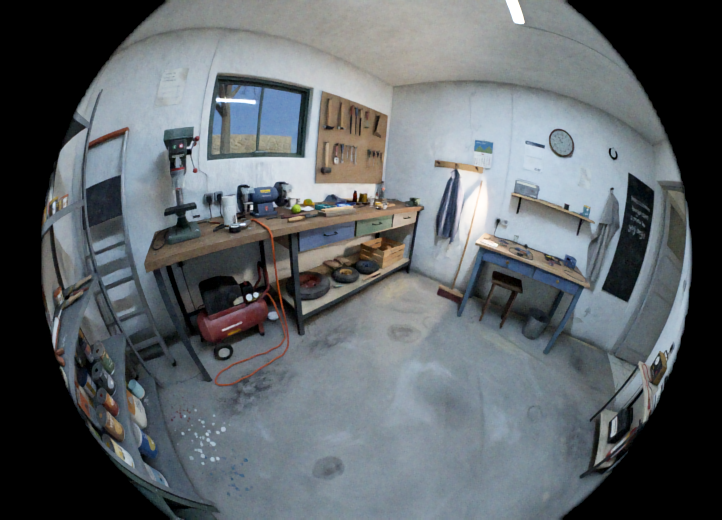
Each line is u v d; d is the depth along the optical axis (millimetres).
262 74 1043
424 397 1069
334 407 982
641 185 519
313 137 1651
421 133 2105
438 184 2174
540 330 1412
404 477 599
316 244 1345
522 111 1296
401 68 1574
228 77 904
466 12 504
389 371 1262
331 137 1767
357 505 449
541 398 894
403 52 1242
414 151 2237
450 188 2006
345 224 1493
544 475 340
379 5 614
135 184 684
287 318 1658
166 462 251
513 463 529
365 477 602
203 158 1031
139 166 666
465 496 431
